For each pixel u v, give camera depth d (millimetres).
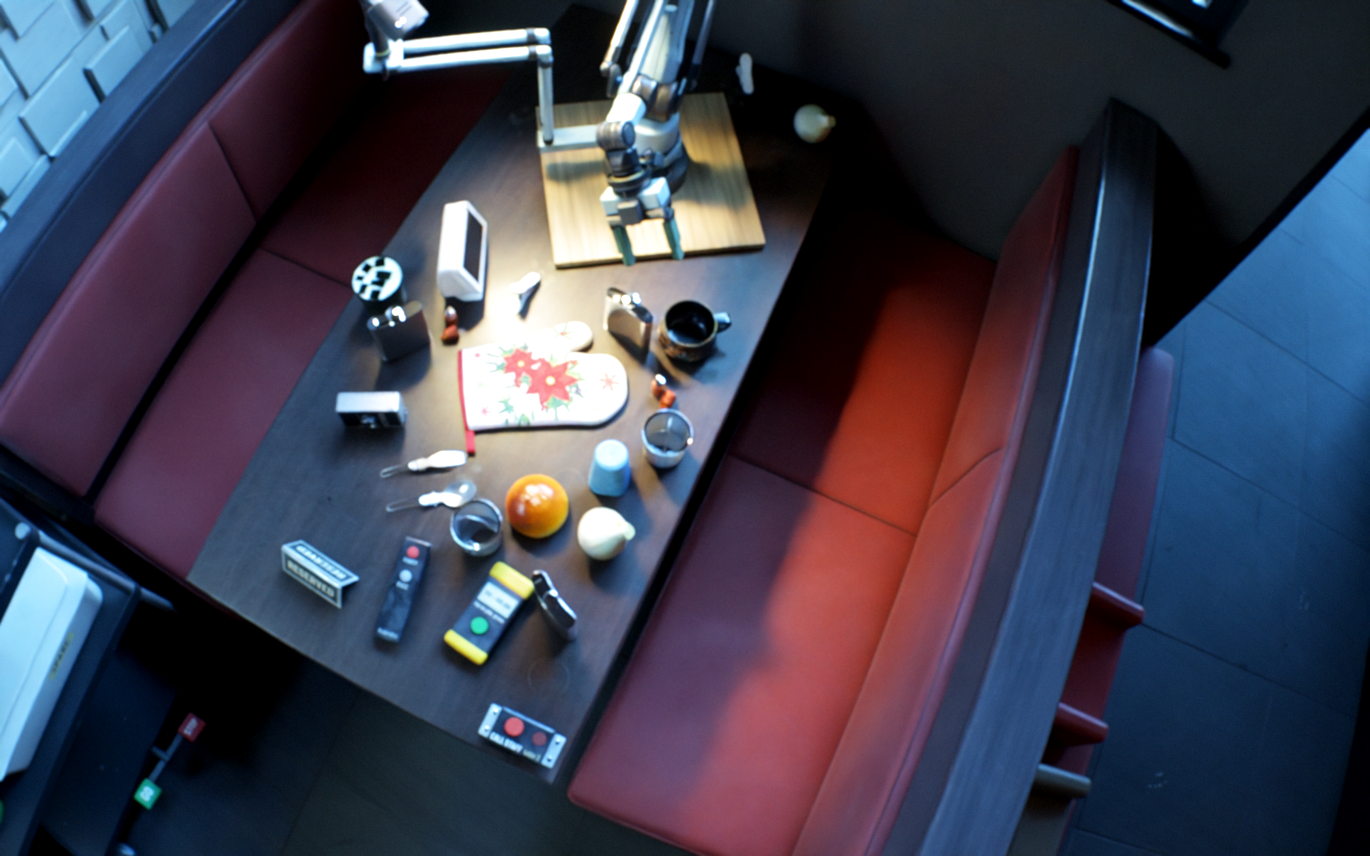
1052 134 1627
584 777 1525
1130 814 1934
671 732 1559
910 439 1817
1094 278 1277
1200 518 2283
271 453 1425
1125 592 1712
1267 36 1148
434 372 1502
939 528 1475
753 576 1686
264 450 1426
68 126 1410
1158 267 1777
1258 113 1292
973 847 940
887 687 1334
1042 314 1428
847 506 1756
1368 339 2628
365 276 1471
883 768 1159
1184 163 1497
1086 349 1224
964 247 2061
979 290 1981
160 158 1452
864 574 1699
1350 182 2983
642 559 1400
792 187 1704
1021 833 1423
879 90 1756
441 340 1526
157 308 1582
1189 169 1502
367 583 1353
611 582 1382
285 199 1978
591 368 1497
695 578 1680
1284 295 2656
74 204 1266
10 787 1303
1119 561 1735
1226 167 1442
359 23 1818
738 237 1627
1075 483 1137
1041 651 1042
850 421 1824
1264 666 2106
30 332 1275
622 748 1543
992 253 2030
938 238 2035
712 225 1633
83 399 1449
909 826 1026
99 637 1453
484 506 1355
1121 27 1319
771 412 1822
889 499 1764
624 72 1800
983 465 1370
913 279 1974
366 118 2070
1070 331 1275
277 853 1794
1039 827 1427
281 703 1944
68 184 1237
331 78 1825
